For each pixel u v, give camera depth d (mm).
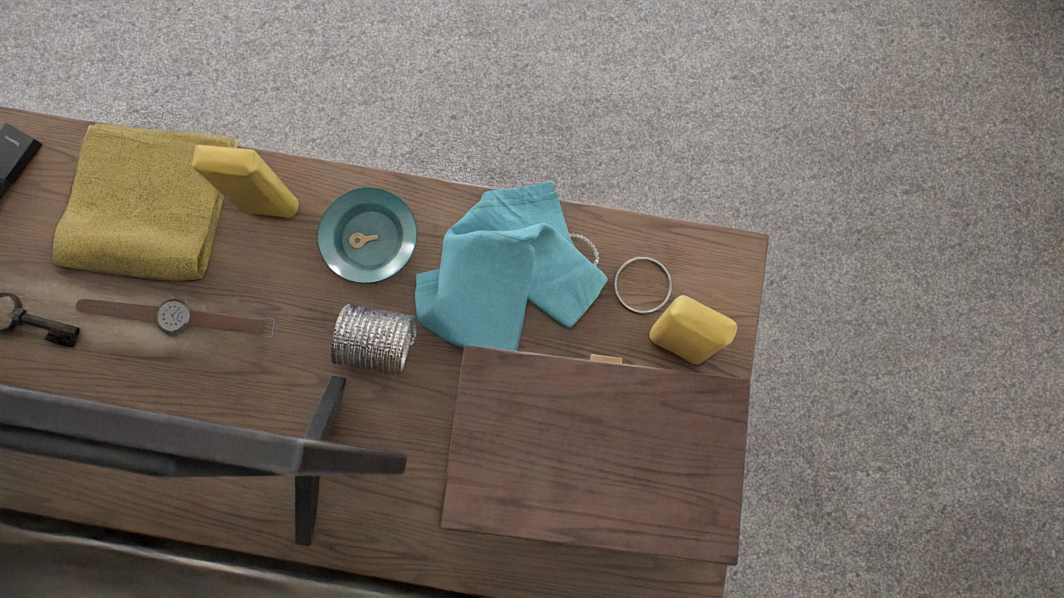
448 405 1005
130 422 526
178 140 1059
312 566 1077
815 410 1817
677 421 860
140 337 1021
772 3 1995
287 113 1947
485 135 1936
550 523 841
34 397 529
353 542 976
